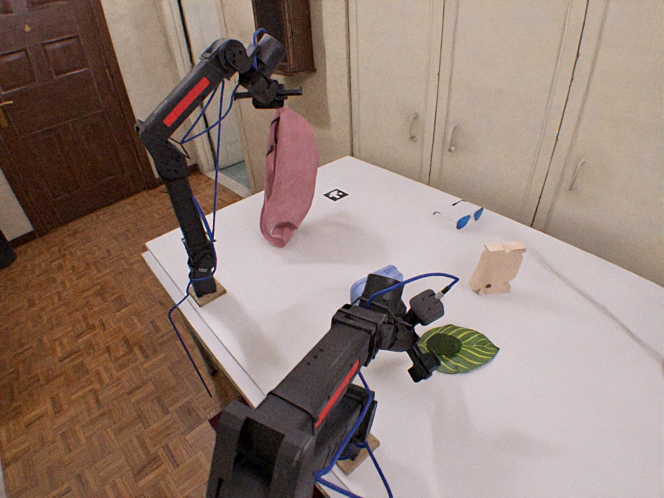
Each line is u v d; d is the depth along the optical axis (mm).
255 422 297
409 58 1279
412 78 1312
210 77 673
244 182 3175
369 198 1318
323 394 343
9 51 2009
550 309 840
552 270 953
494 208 1315
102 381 1577
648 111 808
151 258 1098
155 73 2794
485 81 1114
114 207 2967
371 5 1278
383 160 1627
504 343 771
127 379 1586
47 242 2587
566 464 551
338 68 1537
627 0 722
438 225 1156
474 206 1240
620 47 787
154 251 1122
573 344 752
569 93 942
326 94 1671
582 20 823
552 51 920
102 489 1183
